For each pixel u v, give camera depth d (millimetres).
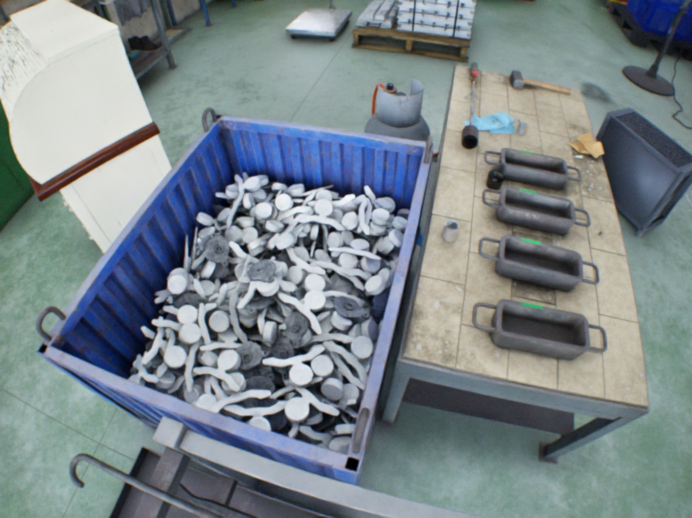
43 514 1092
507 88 1584
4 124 1813
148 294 1211
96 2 2105
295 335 1071
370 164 1368
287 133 1341
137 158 1131
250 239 1338
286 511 975
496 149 1311
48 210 2031
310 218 1320
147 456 1064
